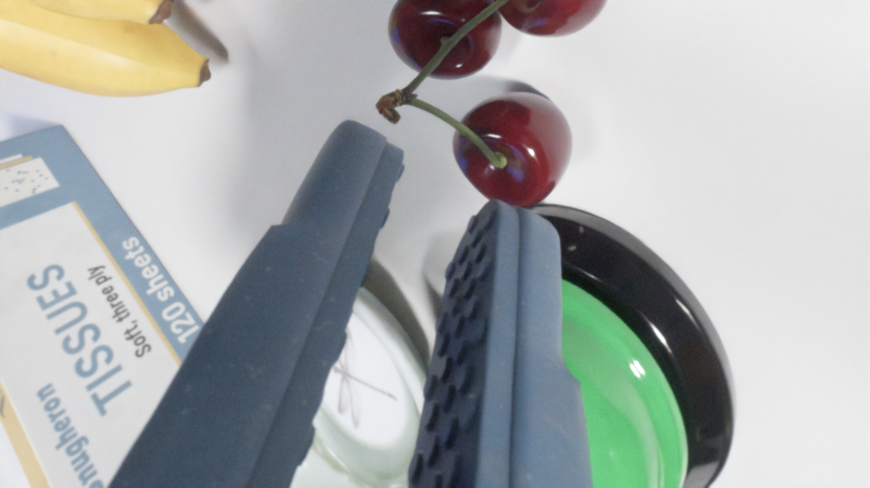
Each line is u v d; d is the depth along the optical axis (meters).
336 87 0.193
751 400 0.128
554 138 0.126
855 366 0.116
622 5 0.133
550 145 0.125
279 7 0.205
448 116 0.108
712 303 0.130
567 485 0.051
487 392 0.055
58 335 0.236
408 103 0.103
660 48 0.129
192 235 0.260
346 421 0.198
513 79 0.152
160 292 0.266
